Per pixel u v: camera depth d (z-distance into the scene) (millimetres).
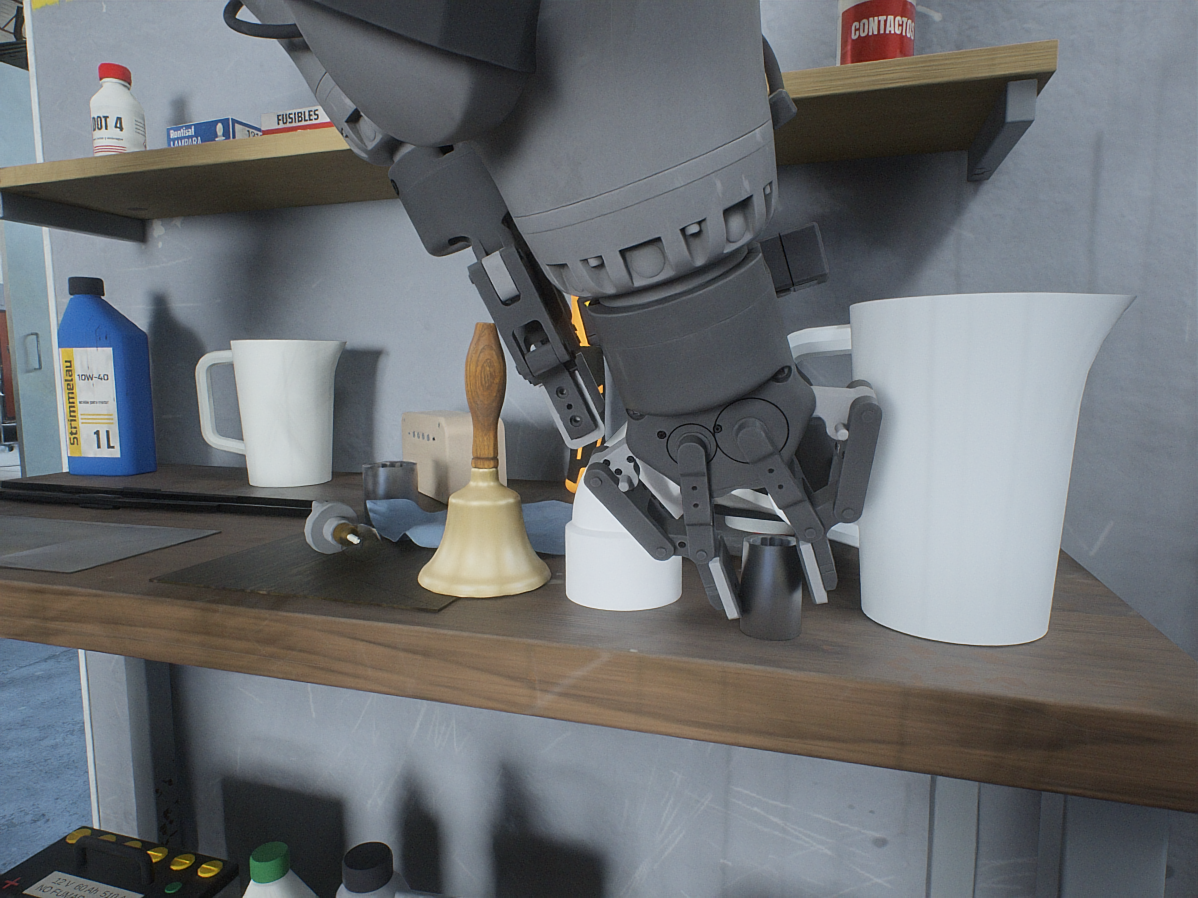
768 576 364
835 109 608
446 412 794
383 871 699
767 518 475
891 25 629
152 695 1066
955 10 718
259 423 836
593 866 936
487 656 376
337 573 485
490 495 452
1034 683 316
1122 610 409
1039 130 708
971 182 729
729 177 250
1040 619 363
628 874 923
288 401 835
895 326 356
